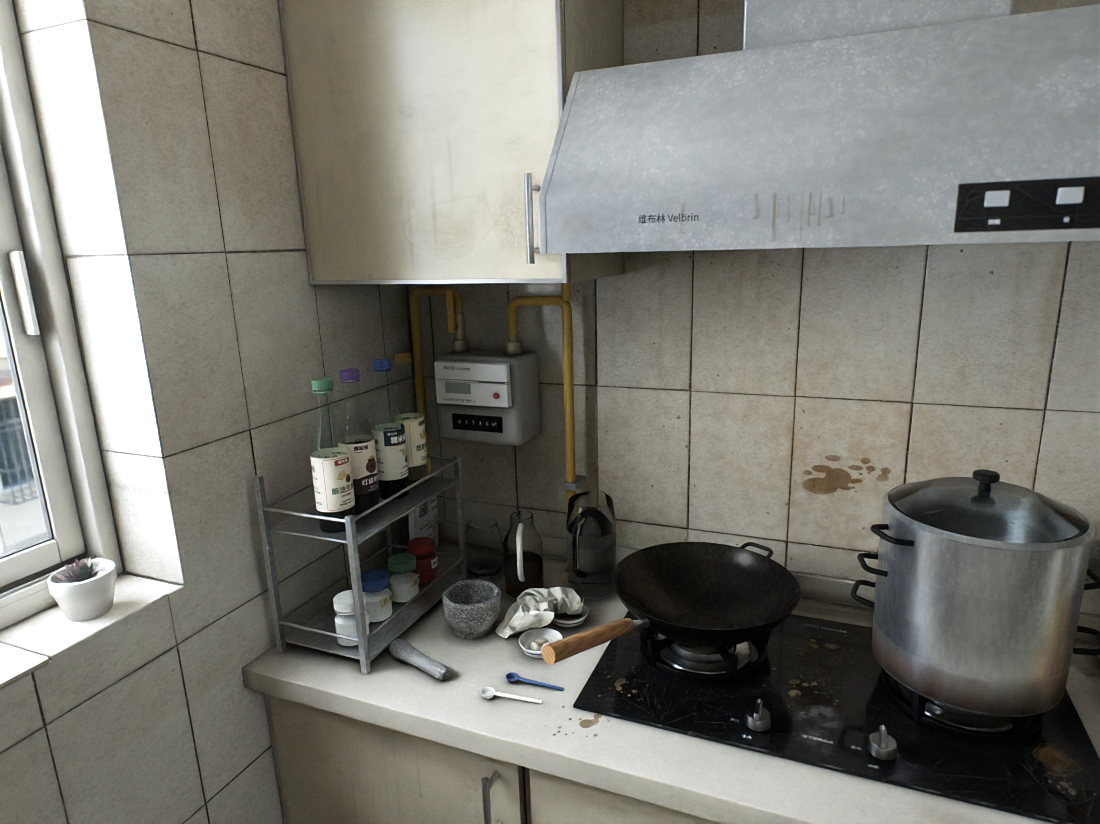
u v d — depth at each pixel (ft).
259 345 3.980
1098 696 3.548
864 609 4.438
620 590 4.016
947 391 4.037
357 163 3.980
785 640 4.082
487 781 3.470
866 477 4.322
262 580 4.120
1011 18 2.676
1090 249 3.627
